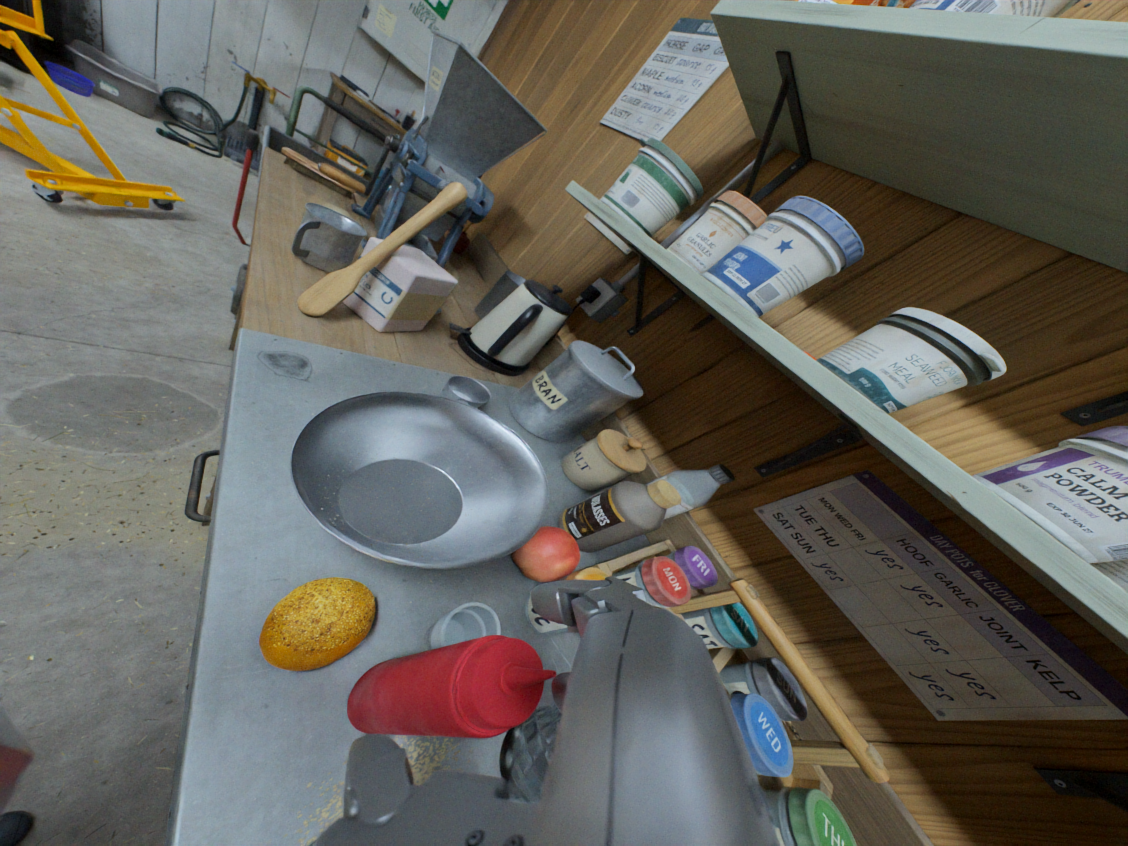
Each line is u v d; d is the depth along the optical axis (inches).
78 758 22.60
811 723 17.64
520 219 43.90
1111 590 8.08
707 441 24.14
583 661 3.62
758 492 21.60
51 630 25.36
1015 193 14.31
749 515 21.75
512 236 44.66
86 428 34.68
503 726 6.34
